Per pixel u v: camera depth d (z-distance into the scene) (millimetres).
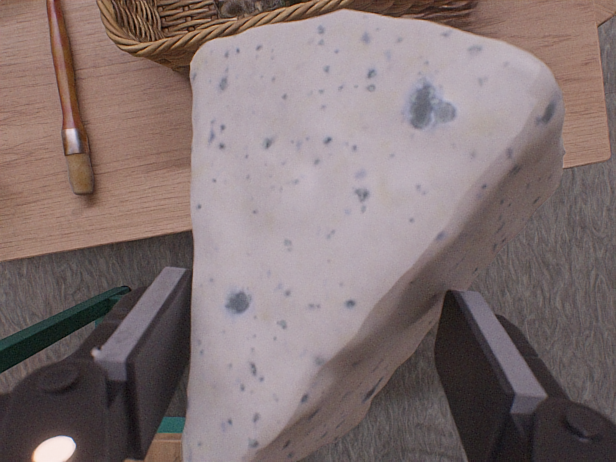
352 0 340
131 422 76
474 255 105
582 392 1228
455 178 75
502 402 72
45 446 54
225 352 90
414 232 77
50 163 465
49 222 470
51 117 461
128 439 76
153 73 454
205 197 102
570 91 446
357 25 89
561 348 1219
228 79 103
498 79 74
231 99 101
